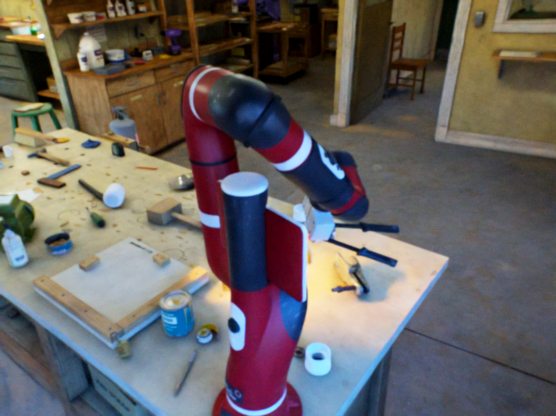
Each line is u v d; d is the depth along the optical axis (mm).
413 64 6029
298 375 1169
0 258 1665
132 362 1224
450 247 3137
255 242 805
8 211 1676
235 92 730
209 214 986
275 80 7374
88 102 4142
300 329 930
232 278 860
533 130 4375
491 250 3099
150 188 2127
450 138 4760
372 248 1652
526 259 3005
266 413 987
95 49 4114
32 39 5601
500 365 2264
